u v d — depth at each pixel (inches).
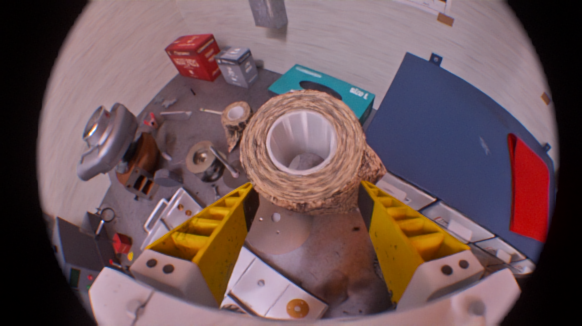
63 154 13.78
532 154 5.76
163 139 21.49
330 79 18.35
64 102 11.62
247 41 22.24
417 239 2.45
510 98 7.79
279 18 15.20
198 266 2.11
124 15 14.53
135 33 18.27
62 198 14.23
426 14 8.69
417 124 8.84
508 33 4.63
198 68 23.50
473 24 6.60
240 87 23.51
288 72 19.66
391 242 2.89
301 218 14.55
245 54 19.84
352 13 12.26
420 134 8.55
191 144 20.26
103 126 11.39
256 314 11.64
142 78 23.81
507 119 8.07
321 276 12.81
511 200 5.86
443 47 9.80
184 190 16.65
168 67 27.21
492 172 6.88
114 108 13.30
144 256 1.97
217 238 2.78
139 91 24.45
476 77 9.39
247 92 22.82
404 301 2.03
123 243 17.53
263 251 13.67
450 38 8.83
